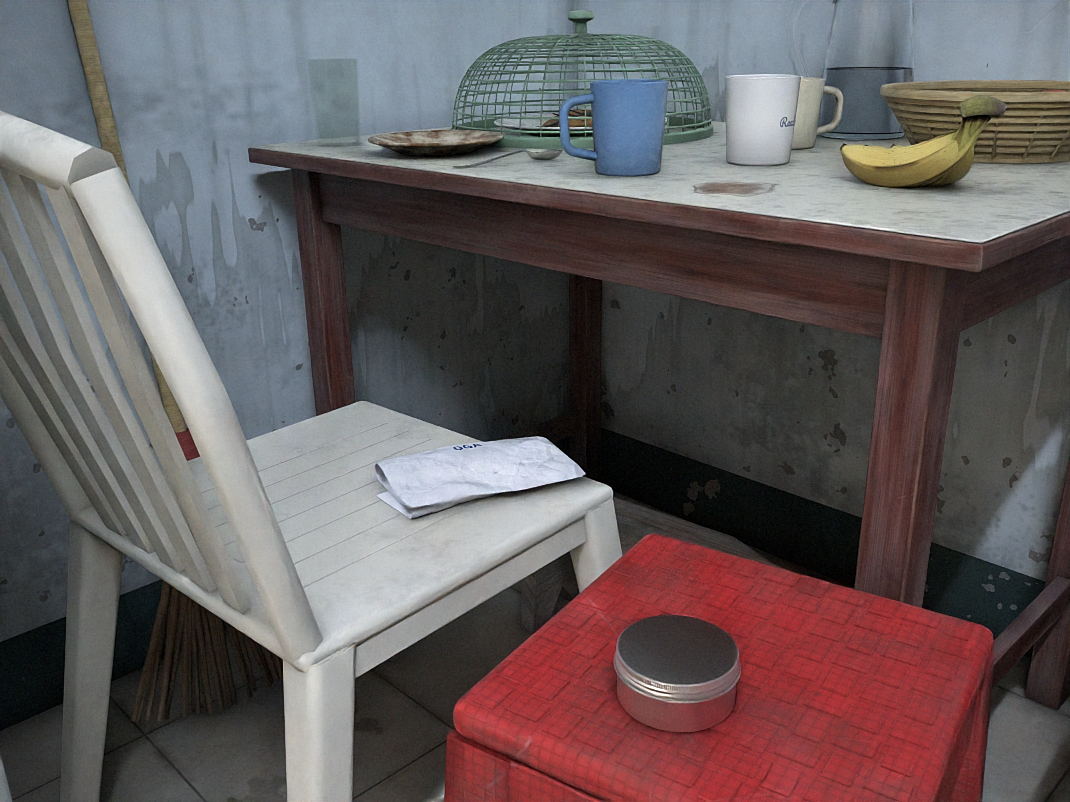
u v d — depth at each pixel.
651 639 0.669
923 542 0.830
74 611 1.044
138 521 0.901
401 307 1.644
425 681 1.420
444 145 1.149
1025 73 1.251
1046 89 1.169
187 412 0.642
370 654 0.816
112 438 0.806
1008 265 0.848
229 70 1.339
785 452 1.669
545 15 1.713
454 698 1.383
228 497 0.678
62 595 1.350
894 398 0.786
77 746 1.087
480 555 0.901
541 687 0.682
